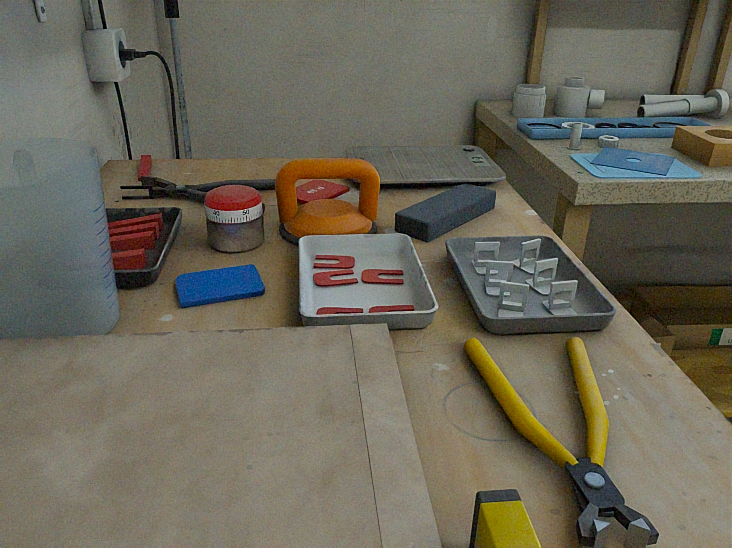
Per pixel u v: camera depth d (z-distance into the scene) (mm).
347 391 425
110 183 878
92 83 946
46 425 390
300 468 361
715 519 368
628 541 348
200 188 835
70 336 480
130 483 349
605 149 1134
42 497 339
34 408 404
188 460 365
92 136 938
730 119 1387
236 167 953
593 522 344
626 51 1520
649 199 1004
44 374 436
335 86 1487
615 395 470
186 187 831
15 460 363
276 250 690
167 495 341
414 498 343
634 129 1217
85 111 911
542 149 1144
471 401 462
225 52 1428
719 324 1533
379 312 531
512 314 564
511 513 307
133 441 378
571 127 1234
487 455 412
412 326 542
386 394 423
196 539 316
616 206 1709
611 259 1785
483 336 541
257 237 687
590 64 1525
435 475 396
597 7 1466
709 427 441
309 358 459
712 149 1054
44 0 775
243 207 660
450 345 528
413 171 892
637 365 507
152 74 1335
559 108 1375
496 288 608
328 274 628
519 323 532
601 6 1466
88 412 401
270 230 739
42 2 759
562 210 1046
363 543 316
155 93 1357
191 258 668
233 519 328
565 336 544
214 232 674
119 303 581
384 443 381
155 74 1363
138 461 364
